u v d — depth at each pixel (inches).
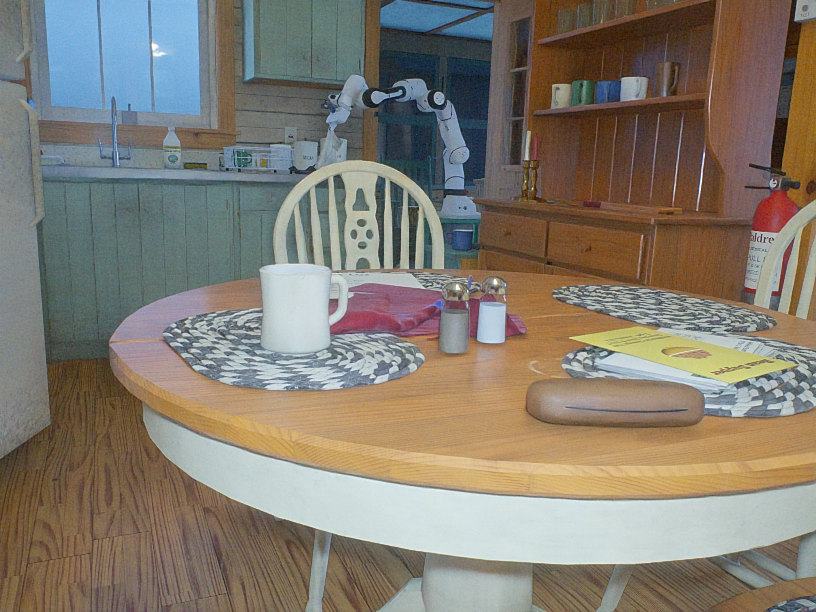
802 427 25.06
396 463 21.60
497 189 180.24
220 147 154.23
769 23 75.85
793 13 203.93
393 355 32.24
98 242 127.94
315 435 22.70
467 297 32.58
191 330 35.25
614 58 102.39
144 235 130.83
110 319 131.42
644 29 91.00
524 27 178.28
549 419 23.63
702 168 88.49
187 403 25.53
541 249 92.61
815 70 71.24
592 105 93.66
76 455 90.44
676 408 23.61
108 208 127.47
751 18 74.72
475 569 41.46
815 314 75.33
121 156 142.86
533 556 23.05
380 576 66.11
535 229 93.67
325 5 144.27
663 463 21.47
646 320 41.88
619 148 102.35
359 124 166.29
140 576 64.75
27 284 82.32
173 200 131.62
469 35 277.63
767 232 72.12
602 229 81.11
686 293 53.34
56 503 77.76
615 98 93.71
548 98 107.29
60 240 125.40
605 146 105.16
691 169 90.05
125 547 69.49
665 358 31.31
